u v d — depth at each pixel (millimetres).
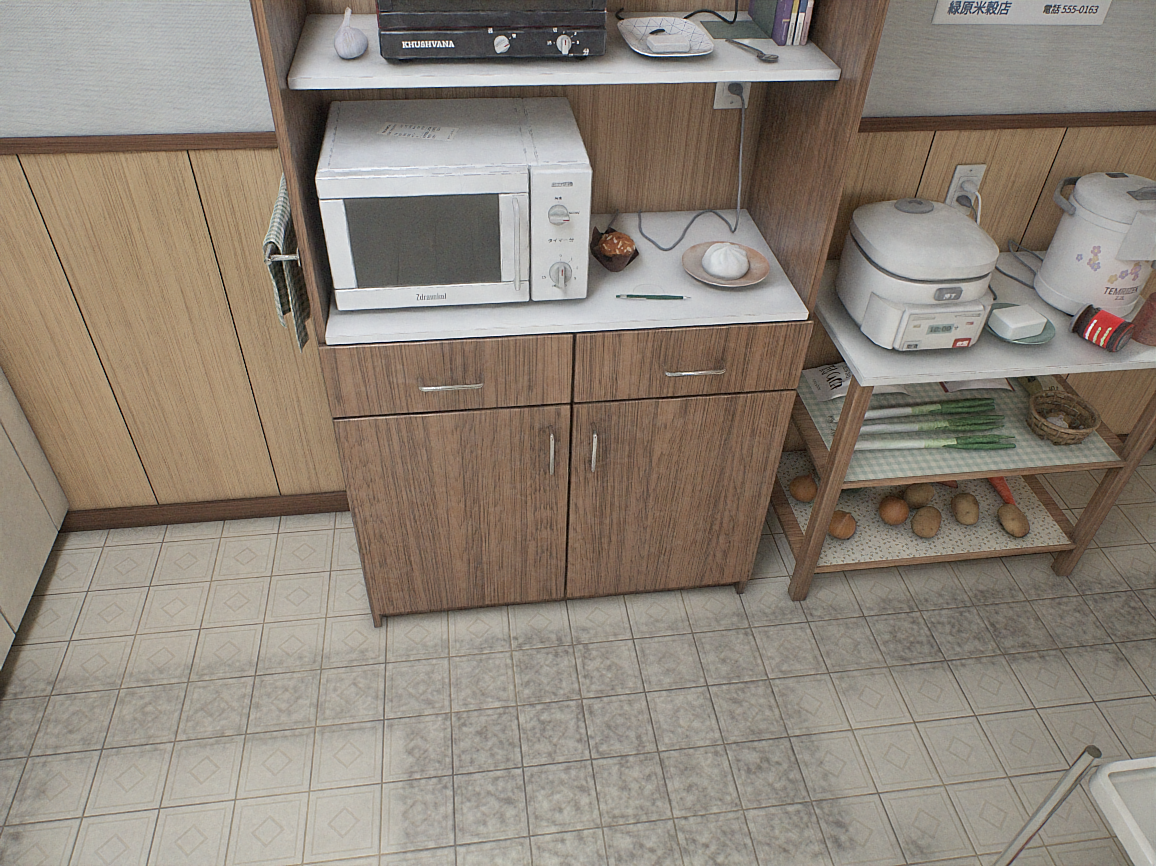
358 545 1919
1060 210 2122
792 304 1685
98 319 1961
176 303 1962
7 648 1949
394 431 1720
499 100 1698
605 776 1877
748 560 2140
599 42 1410
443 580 2034
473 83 1395
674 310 1656
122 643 2093
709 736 1956
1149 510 2543
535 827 1789
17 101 1642
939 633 2188
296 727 1941
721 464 1907
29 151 1694
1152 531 2479
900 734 1974
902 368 1787
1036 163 2028
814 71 1458
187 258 1895
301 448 2286
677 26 1559
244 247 1896
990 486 2415
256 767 1868
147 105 1678
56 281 1888
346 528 2394
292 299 1584
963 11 1770
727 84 1784
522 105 1682
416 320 1604
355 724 1951
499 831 1781
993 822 1827
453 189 1467
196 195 1806
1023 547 2247
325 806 1809
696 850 1764
